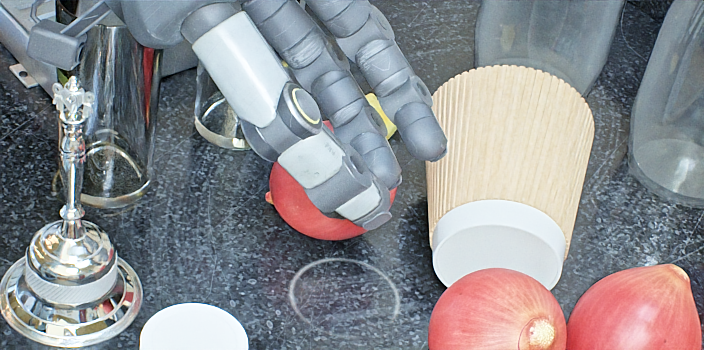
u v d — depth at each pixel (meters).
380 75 0.737
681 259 0.870
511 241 0.774
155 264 0.802
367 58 0.738
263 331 0.775
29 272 0.746
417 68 0.983
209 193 0.854
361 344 0.778
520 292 0.721
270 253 0.823
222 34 0.656
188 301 0.784
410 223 0.860
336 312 0.794
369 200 0.693
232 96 0.663
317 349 0.771
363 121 0.745
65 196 0.724
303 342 0.773
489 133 0.798
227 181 0.865
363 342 0.780
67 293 0.741
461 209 0.777
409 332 0.791
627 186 0.917
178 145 0.884
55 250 0.738
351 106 0.746
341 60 0.755
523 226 0.763
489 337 0.711
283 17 0.735
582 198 0.901
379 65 0.736
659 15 1.068
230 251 0.819
